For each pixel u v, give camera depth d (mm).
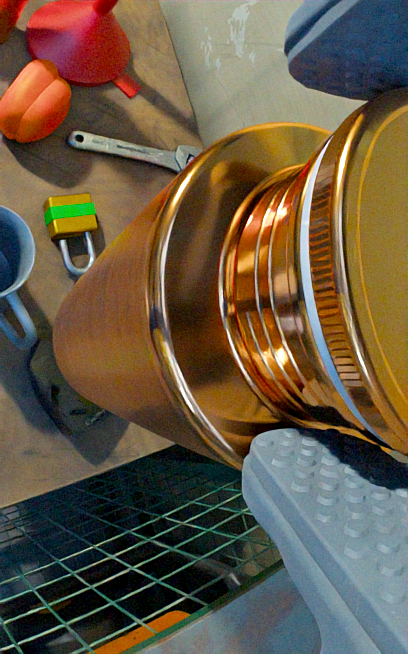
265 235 78
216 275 88
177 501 982
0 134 484
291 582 328
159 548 777
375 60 61
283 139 98
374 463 73
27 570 1047
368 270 57
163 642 263
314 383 74
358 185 57
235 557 776
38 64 446
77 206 504
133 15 618
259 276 78
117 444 513
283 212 75
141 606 937
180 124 634
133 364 104
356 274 56
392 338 58
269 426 91
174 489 980
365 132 59
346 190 56
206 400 88
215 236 89
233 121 638
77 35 503
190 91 692
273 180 93
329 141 66
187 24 661
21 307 386
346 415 68
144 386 103
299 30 64
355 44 57
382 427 60
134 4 623
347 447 80
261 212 83
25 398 463
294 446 80
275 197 81
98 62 538
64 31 500
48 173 513
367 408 60
